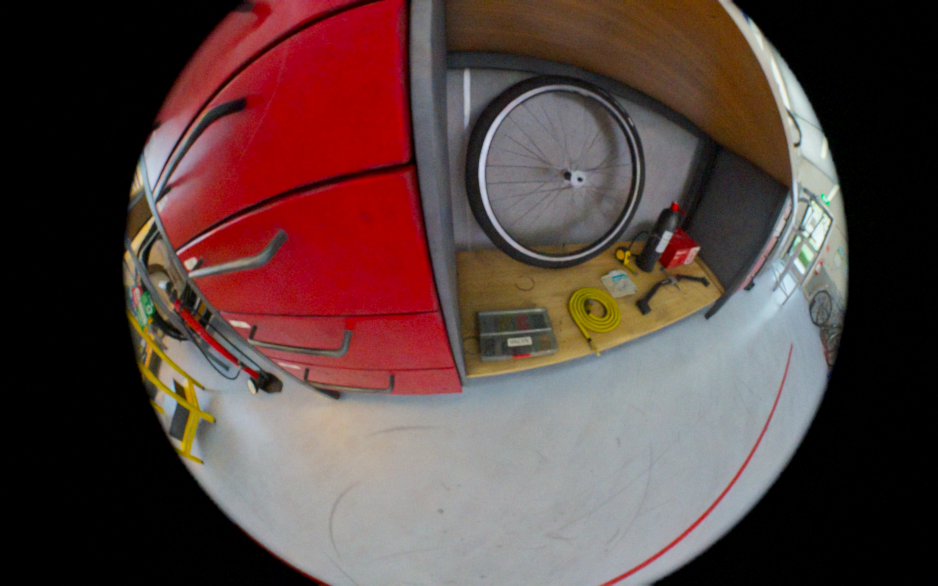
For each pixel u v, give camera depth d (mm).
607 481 323
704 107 244
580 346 535
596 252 740
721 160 563
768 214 330
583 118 584
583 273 757
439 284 197
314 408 456
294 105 60
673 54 114
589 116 578
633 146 541
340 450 373
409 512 266
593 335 559
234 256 107
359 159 96
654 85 312
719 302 643
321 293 160
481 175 549
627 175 758
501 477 381
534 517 269
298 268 137
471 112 549
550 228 912
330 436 399
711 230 758
